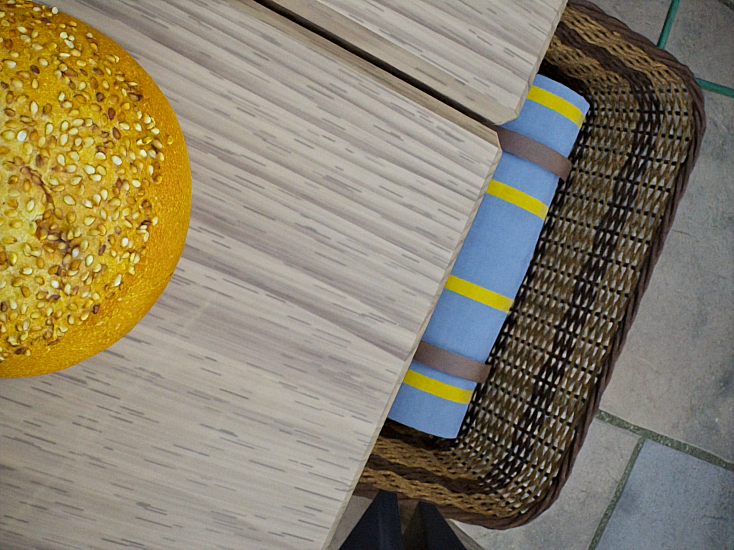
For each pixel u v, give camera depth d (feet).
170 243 0.607
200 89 0.673
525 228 3.386
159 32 0.653
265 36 0.684
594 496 4.420
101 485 0.702
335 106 0.717
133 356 0.693
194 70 0.669
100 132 0.545
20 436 0.670
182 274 0.696
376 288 0.761
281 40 0.689
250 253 0.713
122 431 0.701
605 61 3.326
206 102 0.677
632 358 4.337
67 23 0.562
